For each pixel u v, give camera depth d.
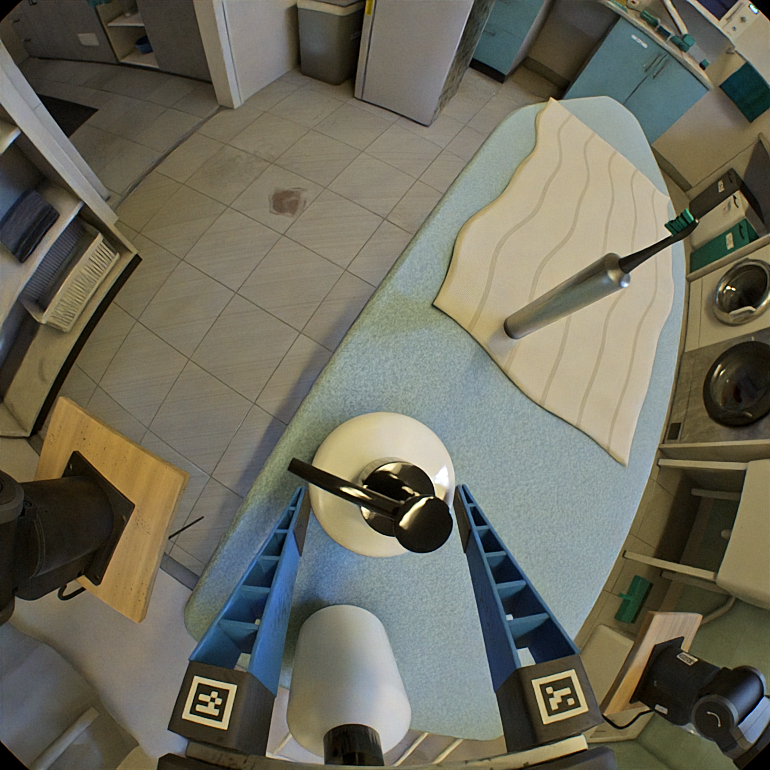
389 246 1.270
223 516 1.008
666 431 1.369
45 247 0.620
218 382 1.081
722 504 1.194
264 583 0.108
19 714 0.131
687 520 1.317
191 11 0.782
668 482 1.325
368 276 1.233
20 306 0.811
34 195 0.560
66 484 0.168
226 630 0.079
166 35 0.931
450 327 0.291
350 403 0.266
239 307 1.136
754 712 0.099
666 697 0.202
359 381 0.270
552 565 0.269
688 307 1.568
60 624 0.386
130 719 0.309
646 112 1.219
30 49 0.971
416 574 0.250
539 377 0.296
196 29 0.886
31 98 0.464
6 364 0.816
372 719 0.121
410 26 0.915
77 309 0.910
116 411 0.996
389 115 1.415
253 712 0.057
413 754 0.568
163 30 0.898
